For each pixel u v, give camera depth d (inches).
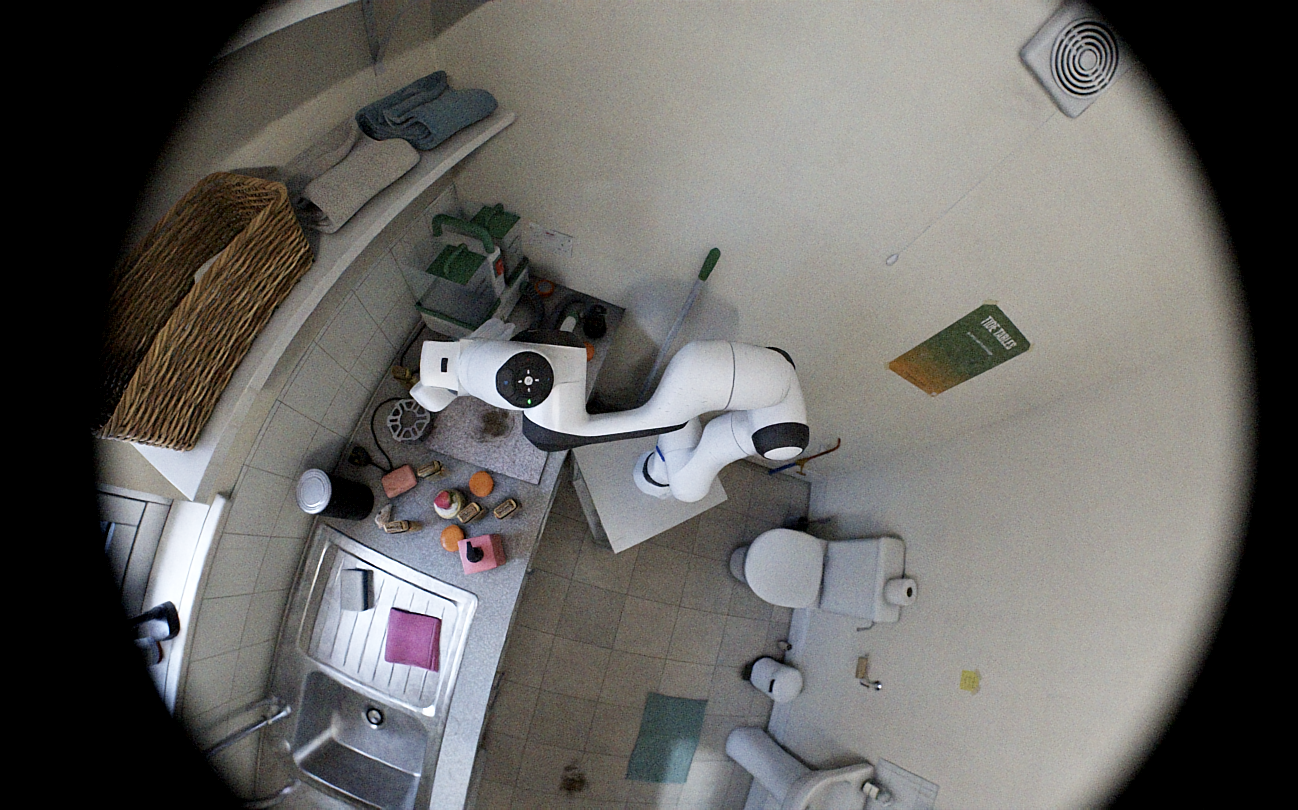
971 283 25.84
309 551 22.38
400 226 25.04
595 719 52.35
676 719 56.54
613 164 26.13
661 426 19.54
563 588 60.56
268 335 9.80
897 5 10.16
